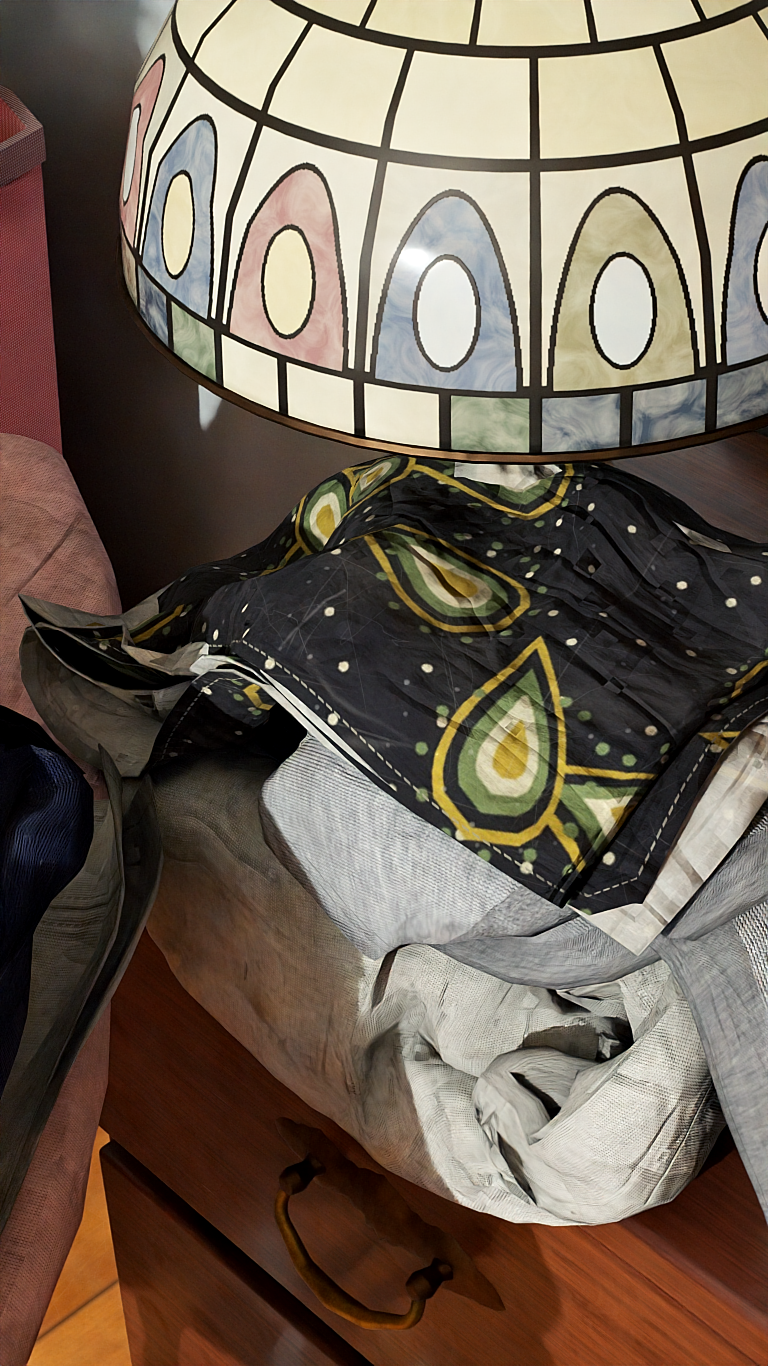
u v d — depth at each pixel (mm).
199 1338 1261
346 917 865
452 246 788
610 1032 854
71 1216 828
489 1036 884
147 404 1743
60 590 1066
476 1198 904
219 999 968
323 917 891
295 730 1008
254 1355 1216
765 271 804
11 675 1022
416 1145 915
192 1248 1212
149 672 931
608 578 845
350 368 815
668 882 783
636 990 828
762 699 819
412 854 820
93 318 1744
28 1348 792
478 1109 872
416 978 882
